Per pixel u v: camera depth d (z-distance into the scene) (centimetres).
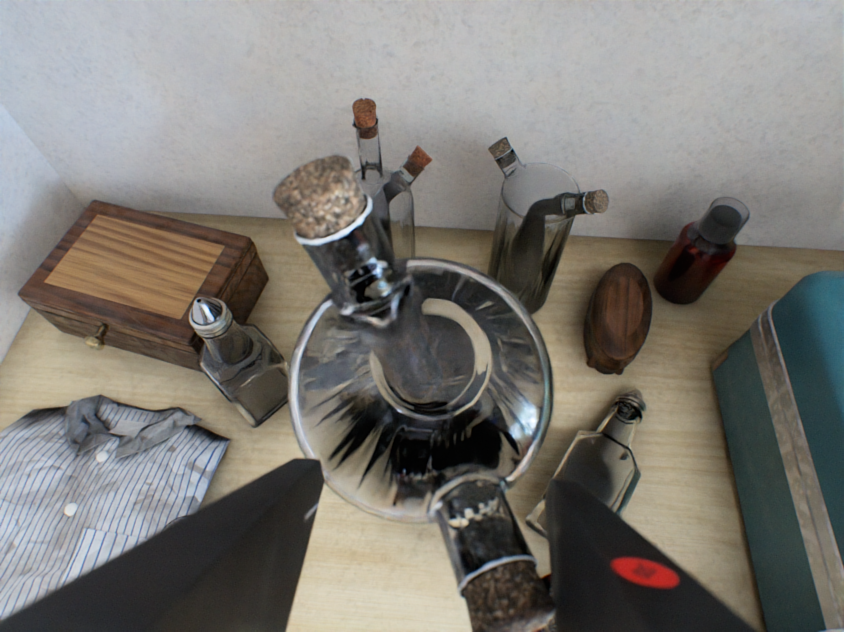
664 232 63.8
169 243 55.1
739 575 46.1
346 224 11.6
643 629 6.5
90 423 51.4
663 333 58.2
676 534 47.8
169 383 55.6
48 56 49.7
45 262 54.0
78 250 54.7
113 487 46.6
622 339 52.4
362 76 48.9
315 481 12.8
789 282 61.5
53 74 51.4
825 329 39.3
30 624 5.7
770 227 61.6
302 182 11.6
